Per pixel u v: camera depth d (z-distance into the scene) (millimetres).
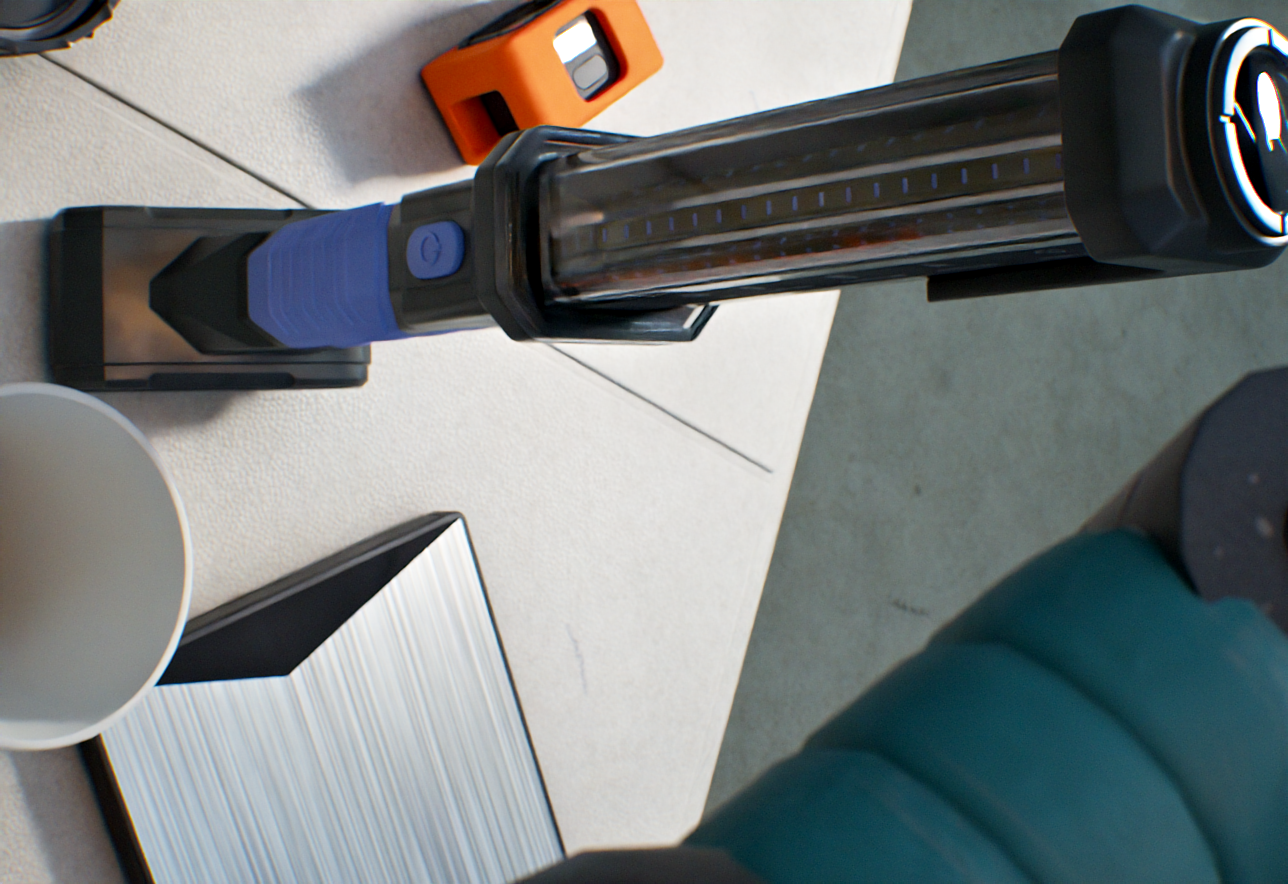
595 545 652
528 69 579
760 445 706
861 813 64
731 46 704
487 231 406
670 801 670
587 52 602
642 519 666
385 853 570
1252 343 2338
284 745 549
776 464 711
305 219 535
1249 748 66
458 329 468
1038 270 350
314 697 556
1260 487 72
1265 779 66
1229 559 70
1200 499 71
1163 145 288
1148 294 2181
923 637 1889
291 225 499
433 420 609
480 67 583
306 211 536
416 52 609
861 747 68
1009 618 70
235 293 509
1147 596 69
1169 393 2203
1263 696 67
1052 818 63
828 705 1795
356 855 564
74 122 528
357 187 593
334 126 588
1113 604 69
